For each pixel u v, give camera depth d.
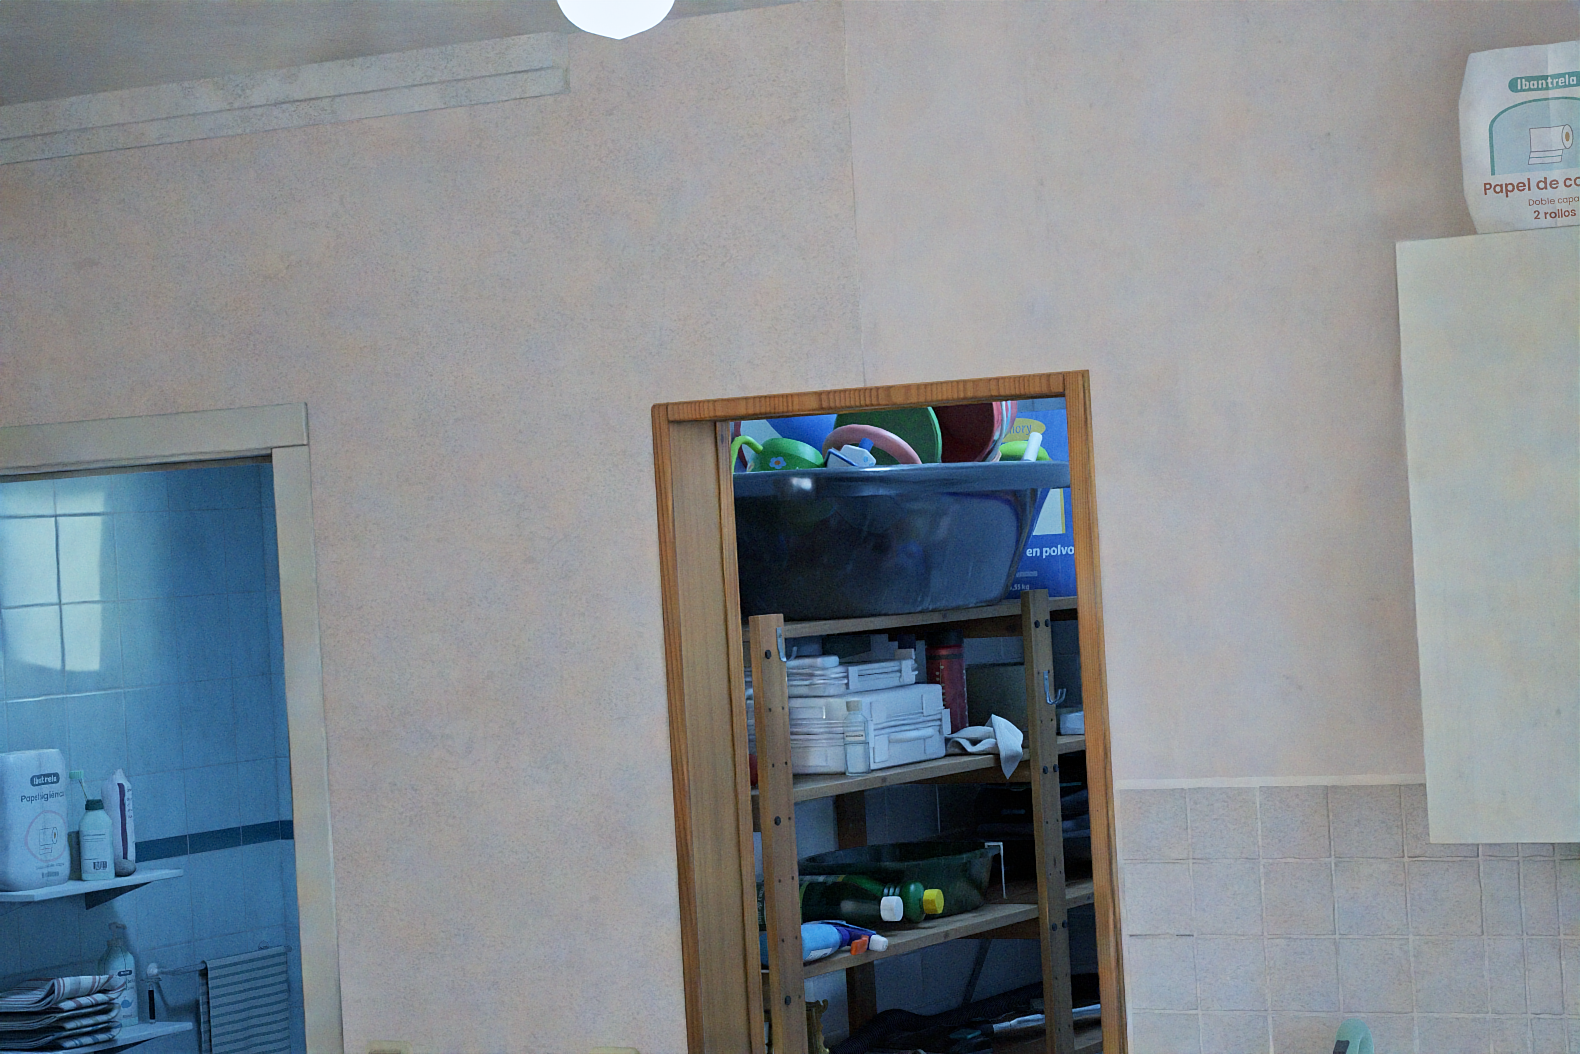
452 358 5.585
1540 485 4.441
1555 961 4.789
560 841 5.515
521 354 5.526
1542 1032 4.800
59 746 8.443
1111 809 5.081
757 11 5.317
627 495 5.443
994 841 6.818
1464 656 4.492
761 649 5.613
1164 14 5.022
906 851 6.604
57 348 5.950
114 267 5.890
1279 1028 4.974
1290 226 4.943
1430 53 4.843
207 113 5.761
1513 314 4.451
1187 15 5.006
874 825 6.730
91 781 8.531
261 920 9.044
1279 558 4.963
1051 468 6.713
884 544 6.006
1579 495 4.418
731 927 5.483
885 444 5.921
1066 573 6.703
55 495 8.474
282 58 5.560
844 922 5.996
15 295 5.989
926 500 6.229
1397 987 4.894
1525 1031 4.811
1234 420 4.988
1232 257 4.984
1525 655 4.455
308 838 5.722
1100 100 5.070
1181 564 5.031
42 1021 8.032
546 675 5.519
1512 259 4.450
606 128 5.444
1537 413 4.440
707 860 5.434
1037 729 6.413
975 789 7.082
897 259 5.226
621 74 5.429
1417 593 4.518
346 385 5.680
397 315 5.631
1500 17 4.797
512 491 5.540
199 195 5.805
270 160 5.738
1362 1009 4.918
